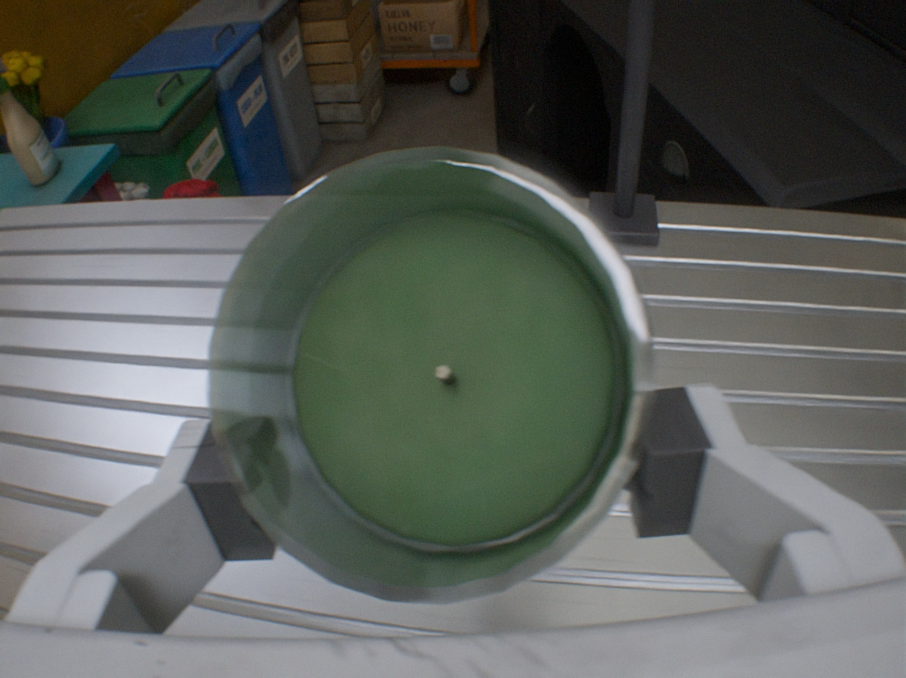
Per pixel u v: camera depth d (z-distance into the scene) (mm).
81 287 576
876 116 801
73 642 55
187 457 91
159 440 447
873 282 484
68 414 472
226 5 1872
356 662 53
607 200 561
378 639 56
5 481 433
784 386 427
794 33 996
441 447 104
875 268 494
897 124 786
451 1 2236
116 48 1672
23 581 377
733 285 496
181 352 504
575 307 101
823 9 1068
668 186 1001
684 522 91
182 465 89
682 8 1083
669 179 991
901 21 889
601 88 1569
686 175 928
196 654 54
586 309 101
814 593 61
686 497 89
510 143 1985
